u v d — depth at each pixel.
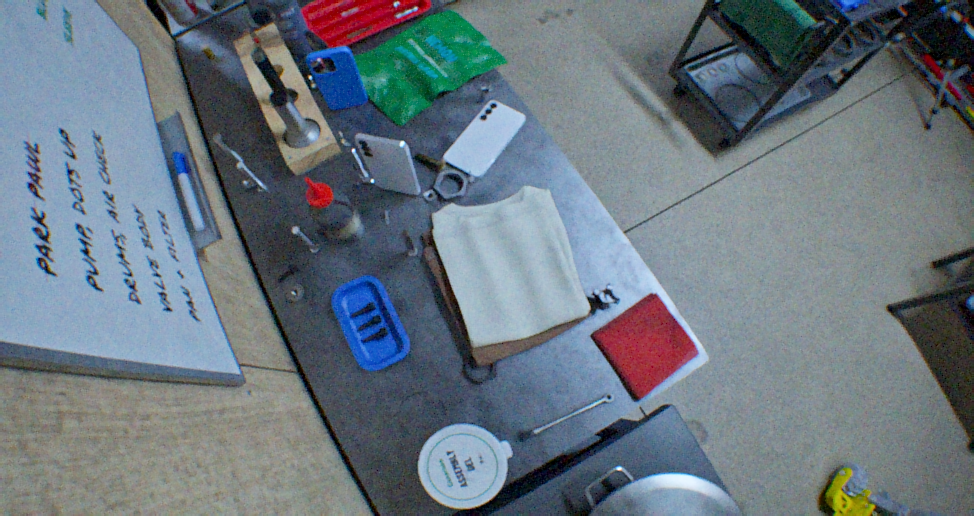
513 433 0.646
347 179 0.768
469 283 0.679
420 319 0.696
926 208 1.788
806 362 1.563
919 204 1.793
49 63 0.341
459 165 0.770
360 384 0.663
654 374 0.663
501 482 0.526
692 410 1.510
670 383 0.670
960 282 1.359
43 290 0.237
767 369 1.555
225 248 0.657
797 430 1.484
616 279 0.720
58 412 0.217
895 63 2.079
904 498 1.390
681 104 1.909
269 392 0.539
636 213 1.738
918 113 1.971
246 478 0.379
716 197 1.769
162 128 0.572
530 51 1.981
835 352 1.575
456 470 0.531
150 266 0.389
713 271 1.670
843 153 1.862
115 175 0.396
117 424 0.262
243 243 0.756
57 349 0.227
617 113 1.883
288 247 0.728
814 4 1.408
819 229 1.736
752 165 1.822
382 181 0.734
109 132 0.418
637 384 0.659
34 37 0.326
